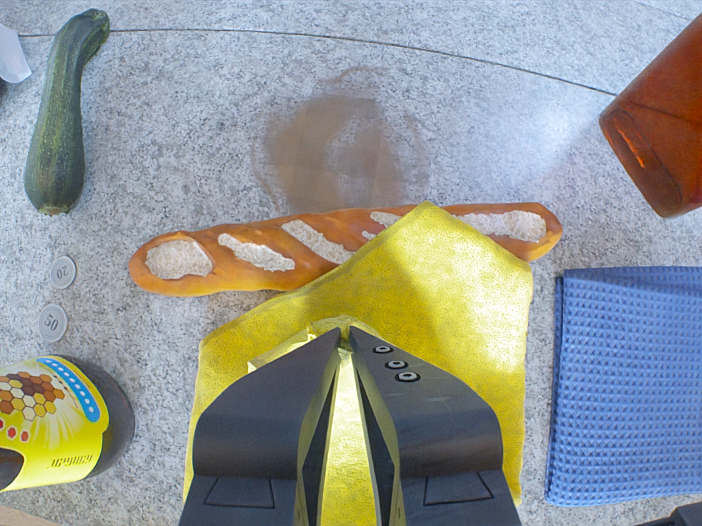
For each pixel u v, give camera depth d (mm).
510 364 214
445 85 257
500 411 211
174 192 238
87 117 249
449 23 269
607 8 281
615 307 221
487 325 209
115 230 233
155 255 209
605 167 249
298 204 238
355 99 253
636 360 216
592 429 207
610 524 204
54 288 225
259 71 257
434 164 245
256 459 65
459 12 272
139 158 243
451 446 67
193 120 248
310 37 263
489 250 195
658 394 212
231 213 236
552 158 249
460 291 208
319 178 241
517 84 260
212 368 208
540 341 226
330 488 199
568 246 237
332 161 244
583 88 262
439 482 66
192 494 62
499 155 248
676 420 208
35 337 218
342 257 206
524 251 211
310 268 205
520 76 261
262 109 251
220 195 238
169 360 219
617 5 283
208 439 66
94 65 258
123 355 218
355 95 253
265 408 74
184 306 225
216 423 68
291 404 77
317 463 100
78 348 218
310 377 92
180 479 205
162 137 246
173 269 208
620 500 200
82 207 235
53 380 162
